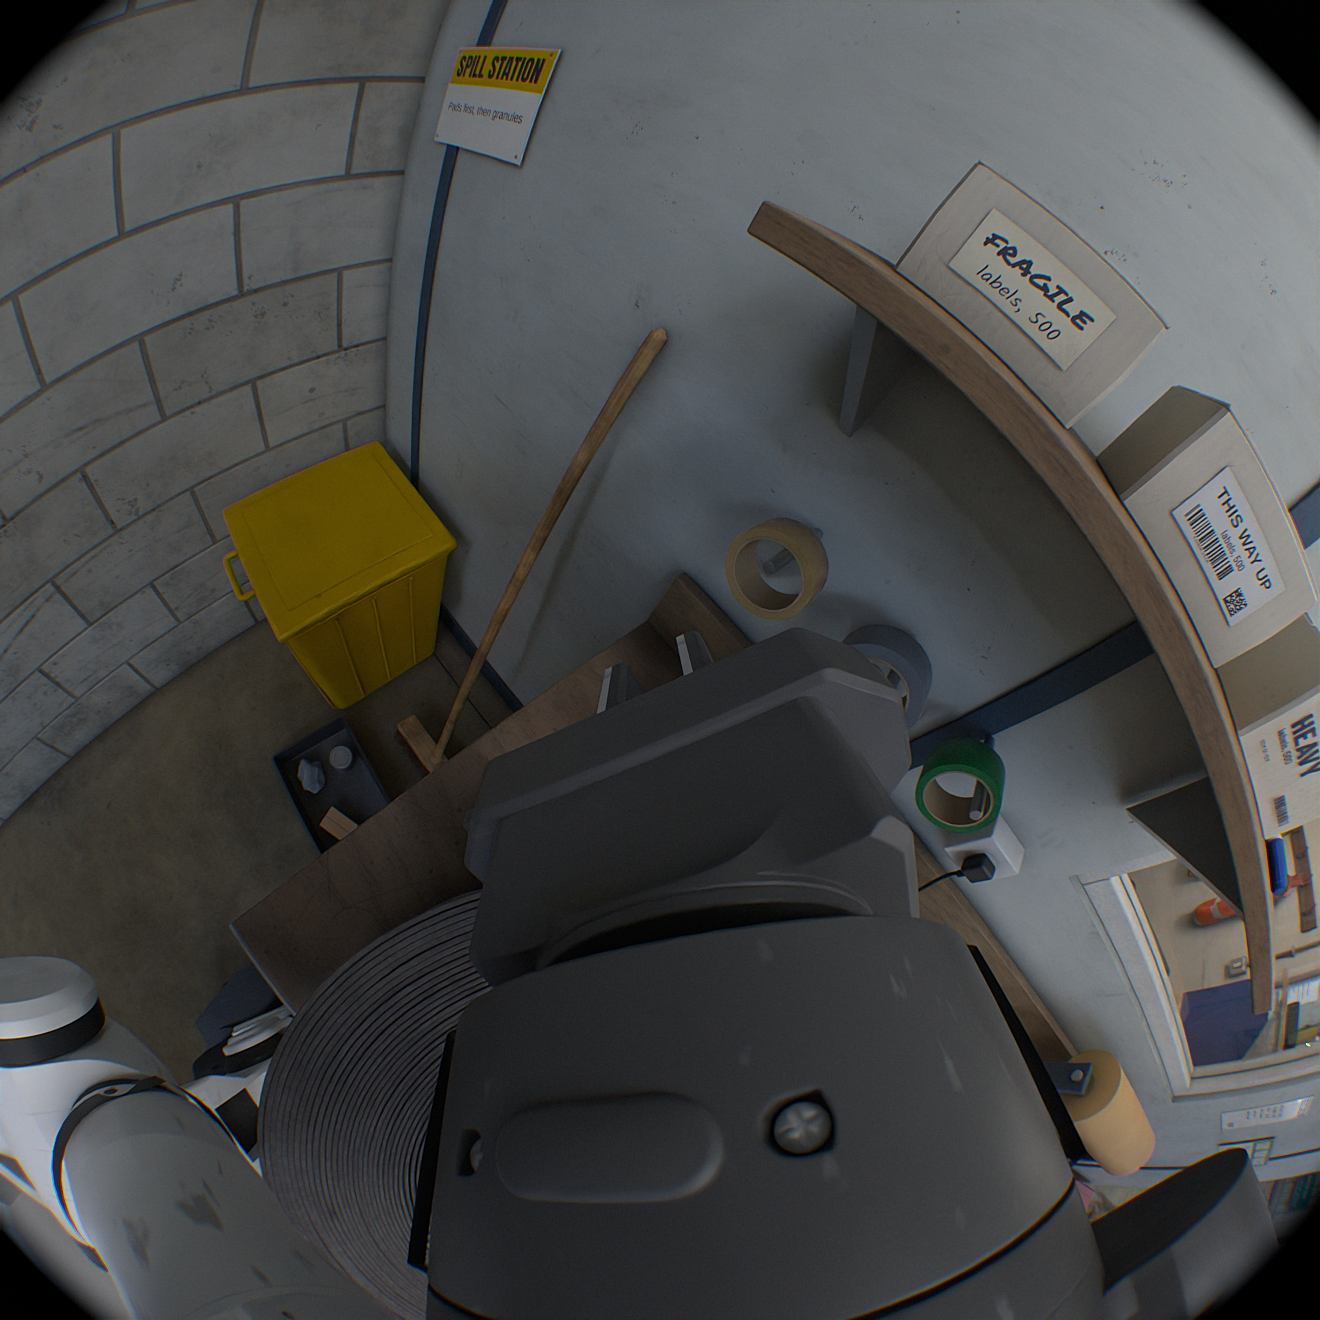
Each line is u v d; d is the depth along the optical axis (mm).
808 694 98
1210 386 163
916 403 371
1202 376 165
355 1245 74
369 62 280
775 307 402
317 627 905
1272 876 135
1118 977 447
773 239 160
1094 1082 384
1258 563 113
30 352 220
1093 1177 666
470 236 581
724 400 508
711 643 702
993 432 335
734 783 86
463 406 857
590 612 936
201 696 1140
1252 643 130
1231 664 171
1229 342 129
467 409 853
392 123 437
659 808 89
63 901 623
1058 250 120
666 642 771
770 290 393
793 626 623
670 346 508
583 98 327
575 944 64
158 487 693
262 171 356
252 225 437
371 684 1343
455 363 798
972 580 424
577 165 405
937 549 435
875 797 70
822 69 194
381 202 592
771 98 243
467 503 1050
